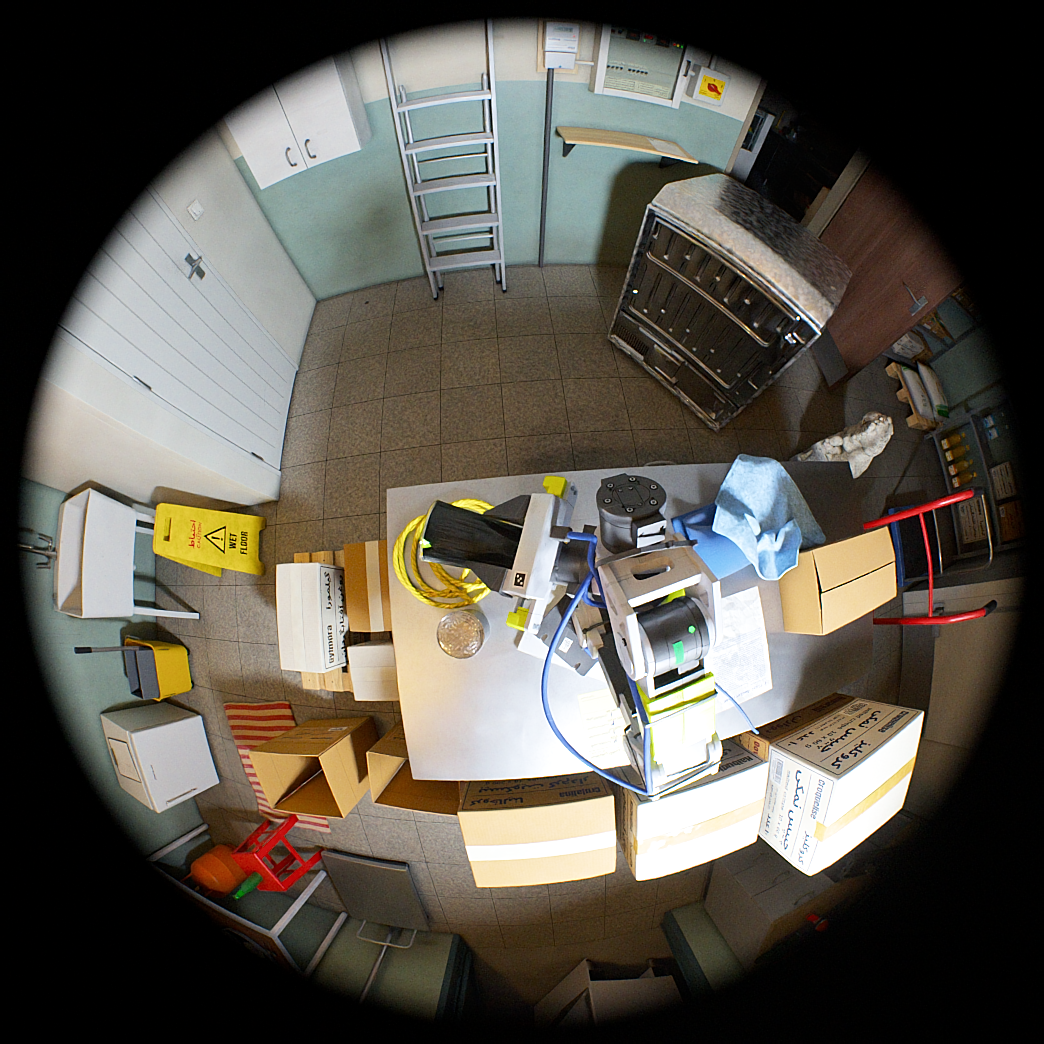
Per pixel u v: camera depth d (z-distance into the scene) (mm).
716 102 570
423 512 688
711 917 915
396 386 1683
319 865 1164
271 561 1510
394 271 1765
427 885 1179
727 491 695
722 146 858
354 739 1159
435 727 609
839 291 722
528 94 715
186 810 1042
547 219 1518
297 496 1573
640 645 247
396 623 647
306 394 1685
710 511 685
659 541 290
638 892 1164
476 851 557
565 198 1369
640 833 524
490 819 577
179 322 747
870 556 535
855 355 1385
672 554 282
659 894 1151
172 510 1005
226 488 1280
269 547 1523
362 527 1545
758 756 586
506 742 605
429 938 1011
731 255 830
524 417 1647
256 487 1383
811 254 758
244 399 1261
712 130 775
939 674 969
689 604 263
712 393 1447
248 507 1562
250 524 1444
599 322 1767
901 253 692
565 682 628
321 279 1663
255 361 1308
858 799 336
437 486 698
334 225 1300
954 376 1319
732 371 1248
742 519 631
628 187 1267
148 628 1333
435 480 1587
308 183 964
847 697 652
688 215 820
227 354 1090
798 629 591
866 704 553
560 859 554
